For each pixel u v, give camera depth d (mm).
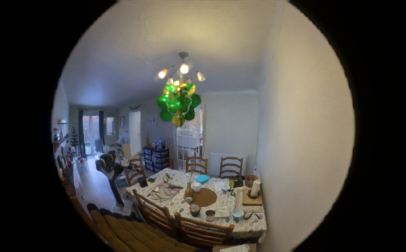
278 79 738
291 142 548
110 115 3877
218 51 944
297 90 428
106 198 1044
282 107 736
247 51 859
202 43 811
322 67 128
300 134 426
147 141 3342
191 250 251
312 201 144
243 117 2312
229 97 2408
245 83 1849
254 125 2225
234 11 347
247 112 2273
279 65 628
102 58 582
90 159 2294
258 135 2090
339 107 84
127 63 944
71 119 1474
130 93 2309
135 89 2068
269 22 340
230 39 712
